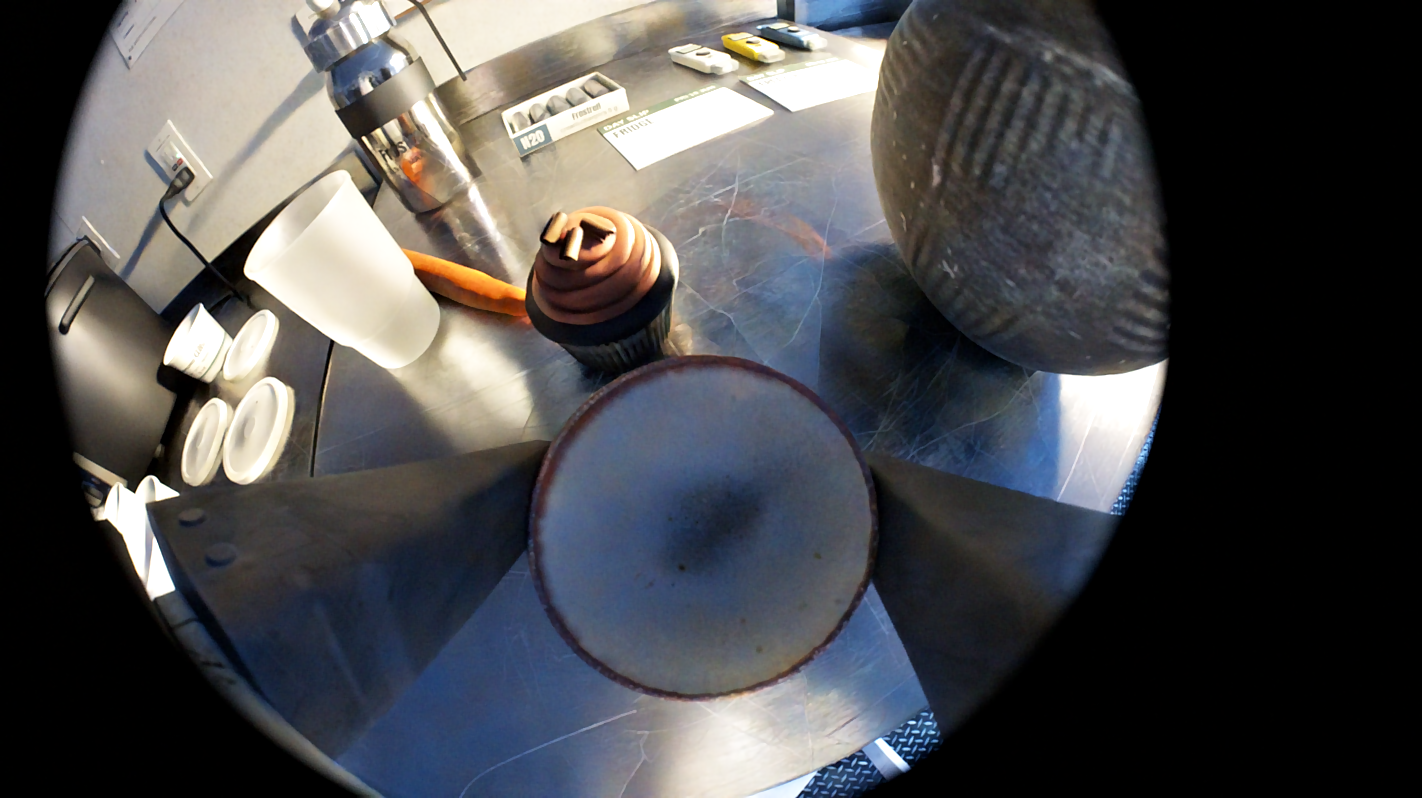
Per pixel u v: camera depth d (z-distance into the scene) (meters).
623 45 0.423
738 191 0.215
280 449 0.206
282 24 0.275
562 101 0.328
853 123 0.232
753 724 0.064
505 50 0.403
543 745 0.070
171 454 0.239
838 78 0.277
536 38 0.404
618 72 0.401
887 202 0.111
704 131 0.264
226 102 0.296
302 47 0.305
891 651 0.065
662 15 0.406
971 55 0.058
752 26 0.423
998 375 0.105
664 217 0.217
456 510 0.054
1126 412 0.061
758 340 0.153
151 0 0.152
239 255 0.420
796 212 0.192
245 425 0.224
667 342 0.165
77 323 0.150
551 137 0.316
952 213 0.076
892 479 0.056
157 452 0.245
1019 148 0.051
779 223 0.191
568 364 0.171
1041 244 0.052
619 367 0.158
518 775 0.061
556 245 0.133
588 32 0.399
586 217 0.132
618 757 0.064
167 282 0.391
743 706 0.069
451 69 0.397
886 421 0.115
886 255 0.158
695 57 0.344
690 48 0.364
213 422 0.240
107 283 0.212
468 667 0.093
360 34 0.193
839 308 0.150
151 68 0.206
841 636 0.075
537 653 0.095
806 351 0.143
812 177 0.207
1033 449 0.081
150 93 0.223
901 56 0.085
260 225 0.409
